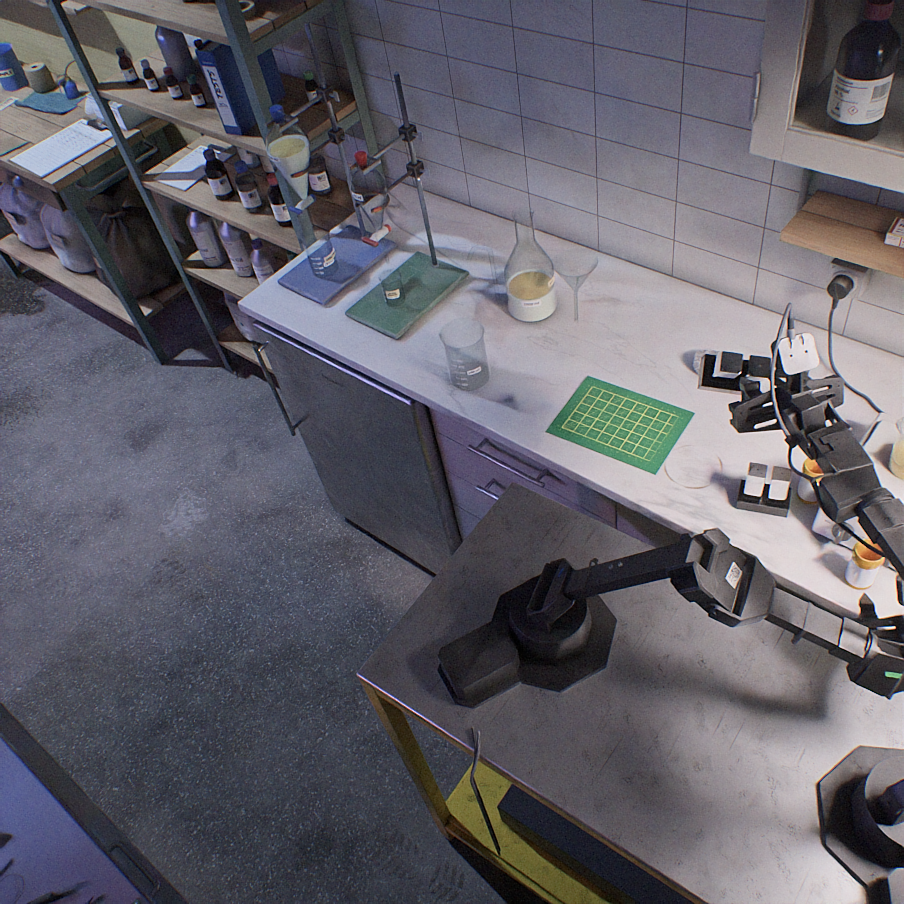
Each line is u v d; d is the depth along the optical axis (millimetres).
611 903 1845
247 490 2939
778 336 1042
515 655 1360
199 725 2403
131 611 2681
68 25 2376
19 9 3145
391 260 2166
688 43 1572
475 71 1945
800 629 1104
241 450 3064
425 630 1472
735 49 1523
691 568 1090
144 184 2708
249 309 2120
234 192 2592
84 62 2451
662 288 1961
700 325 1867
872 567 1362
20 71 3224
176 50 2375
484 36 1861
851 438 1035
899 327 1692
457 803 2023
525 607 1381
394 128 2257
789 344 1079
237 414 3185
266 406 3192
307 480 2931
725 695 1329
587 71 1753
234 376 3323
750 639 1382
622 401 1751
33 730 2462
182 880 2140
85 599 2735
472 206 2269
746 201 1721
